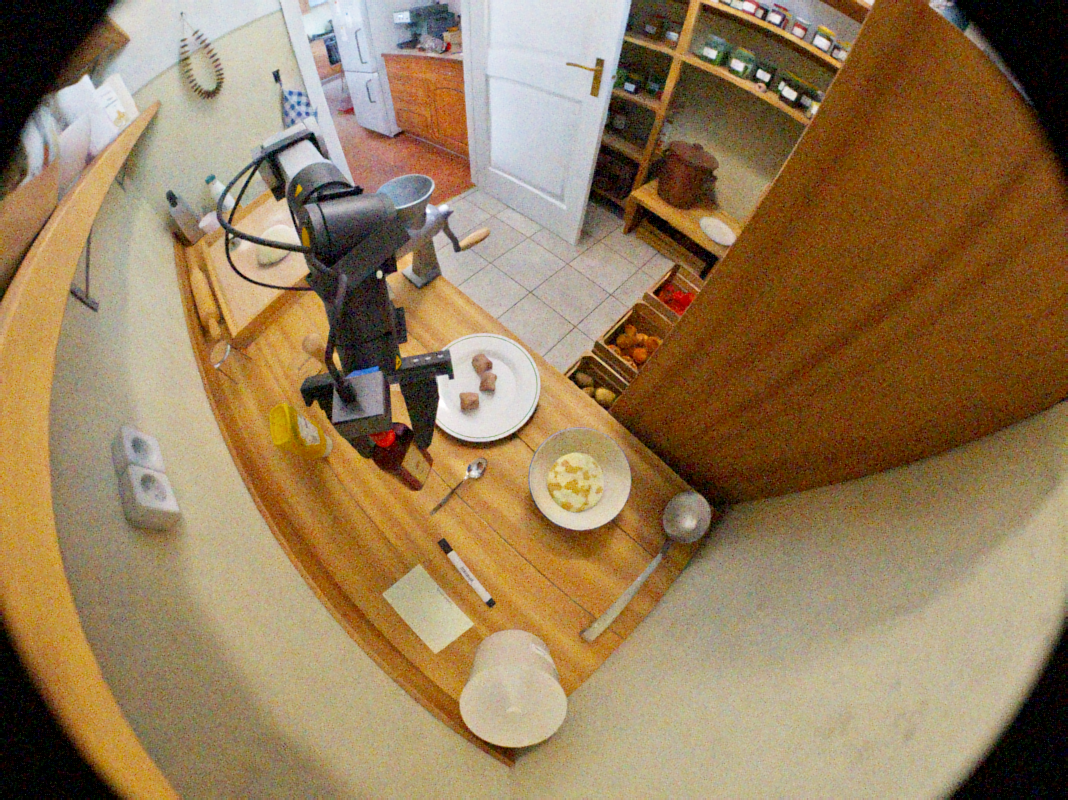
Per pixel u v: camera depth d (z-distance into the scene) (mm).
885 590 146
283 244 188
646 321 1506
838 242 163
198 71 358
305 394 268
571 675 436
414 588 476
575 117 1142
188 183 637
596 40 767
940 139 54
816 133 121
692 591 433
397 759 215
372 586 470
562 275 1733
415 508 526
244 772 78
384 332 260
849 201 136
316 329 643
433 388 300
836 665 138
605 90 942
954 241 84
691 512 540
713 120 1249
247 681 167
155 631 115
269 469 523
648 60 1174
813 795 56
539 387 597
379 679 341
